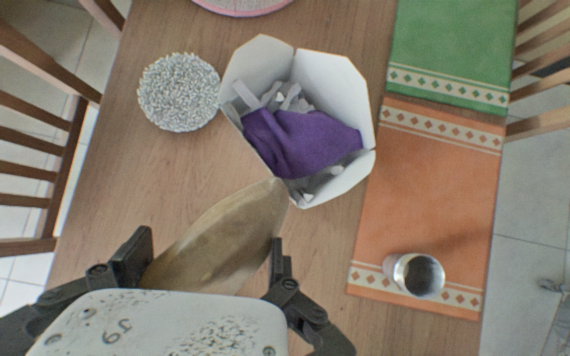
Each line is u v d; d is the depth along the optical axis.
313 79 0.516
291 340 0.531
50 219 0.669
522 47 0.737
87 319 0.121
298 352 0.530
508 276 1.378
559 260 1.410
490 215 0.590
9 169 0.562
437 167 0.591
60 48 1.305
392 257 0.532
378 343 0.544
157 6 0.578
